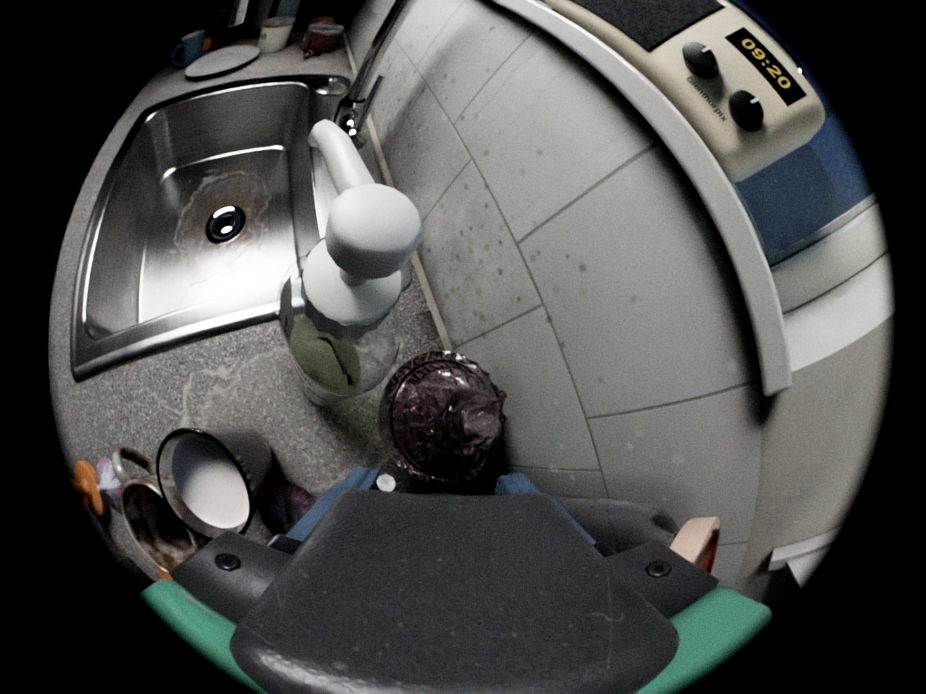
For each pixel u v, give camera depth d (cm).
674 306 13.5
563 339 20.7
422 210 31.6
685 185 10.9
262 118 35.5
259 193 40.5
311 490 20.3
